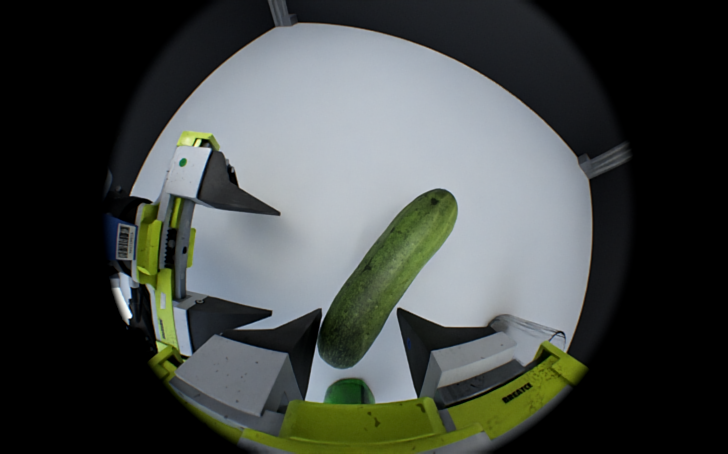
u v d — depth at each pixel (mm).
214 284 169
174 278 70
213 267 174
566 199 241
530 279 197
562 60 136
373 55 286
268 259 185
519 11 114
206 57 220
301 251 190
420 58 295
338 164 218
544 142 272
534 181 239
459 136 244
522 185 234
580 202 246
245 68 268
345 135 229
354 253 194
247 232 190
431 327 73
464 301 187
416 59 292
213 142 99
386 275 102
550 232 218
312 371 155
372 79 263
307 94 246
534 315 183
